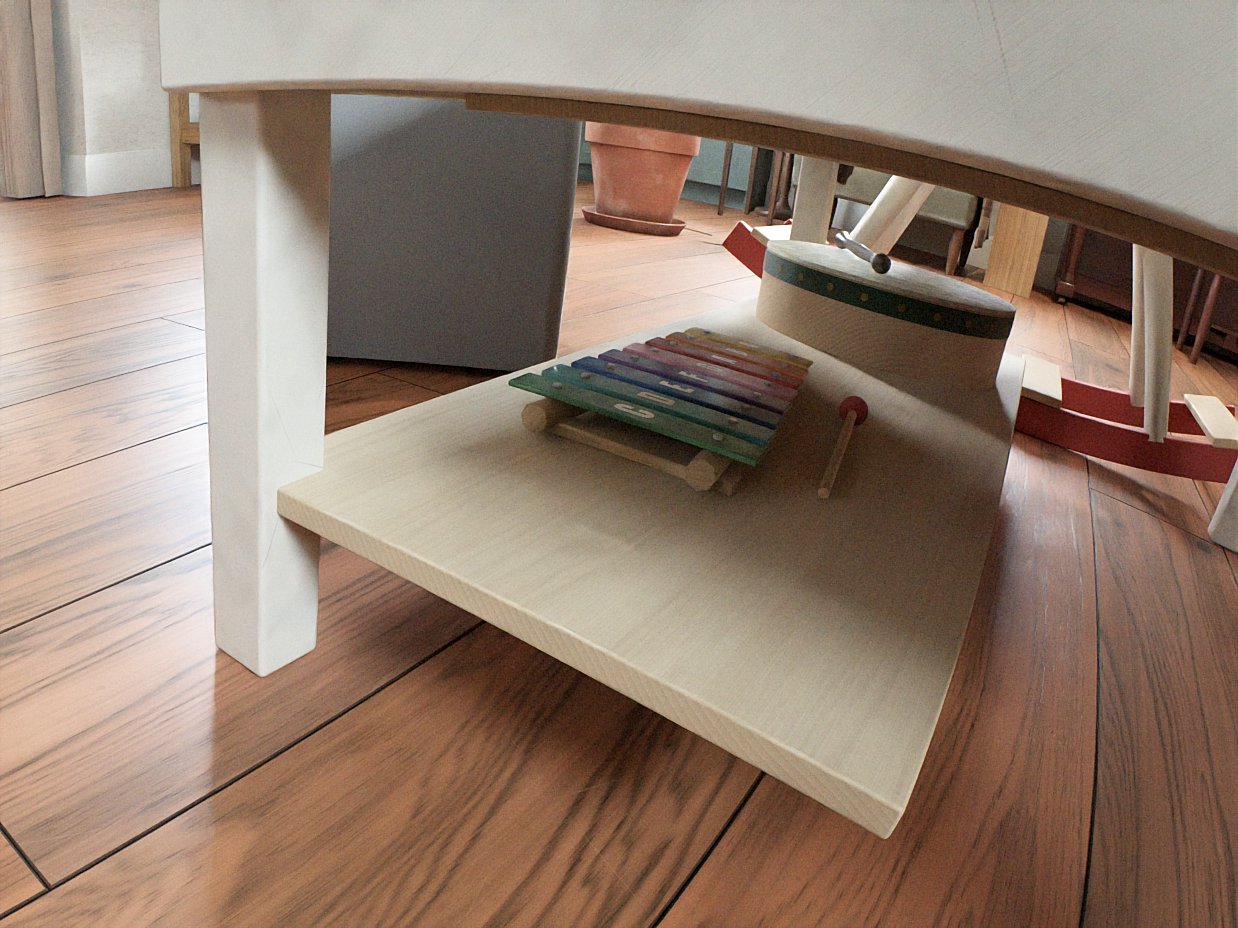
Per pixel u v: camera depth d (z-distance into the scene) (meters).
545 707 0.448
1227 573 0.557
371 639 0.506
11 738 0.434
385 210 0.850
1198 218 0.096
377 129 0.806
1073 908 0.289
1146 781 0.348
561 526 0.381
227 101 0.329
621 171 2.108
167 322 1.159
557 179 0.791
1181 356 1.699
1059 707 0.414
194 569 0.578
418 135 0.800
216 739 0.433
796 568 0.346
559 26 0.194
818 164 0.873
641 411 0.441
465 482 0.421
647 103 0.188
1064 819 0.337
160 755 0.423
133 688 0.470
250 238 0.351
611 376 0.502
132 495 0.679
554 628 0.314
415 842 0.371
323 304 0.387
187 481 0.700
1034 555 0.587
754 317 0.793
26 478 0.714
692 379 0.498
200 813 0.390
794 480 0.430
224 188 0.351
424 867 0.358
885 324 0.633
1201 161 0.091
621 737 0.424
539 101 0.392
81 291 1.364
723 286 1.538
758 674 0.282
